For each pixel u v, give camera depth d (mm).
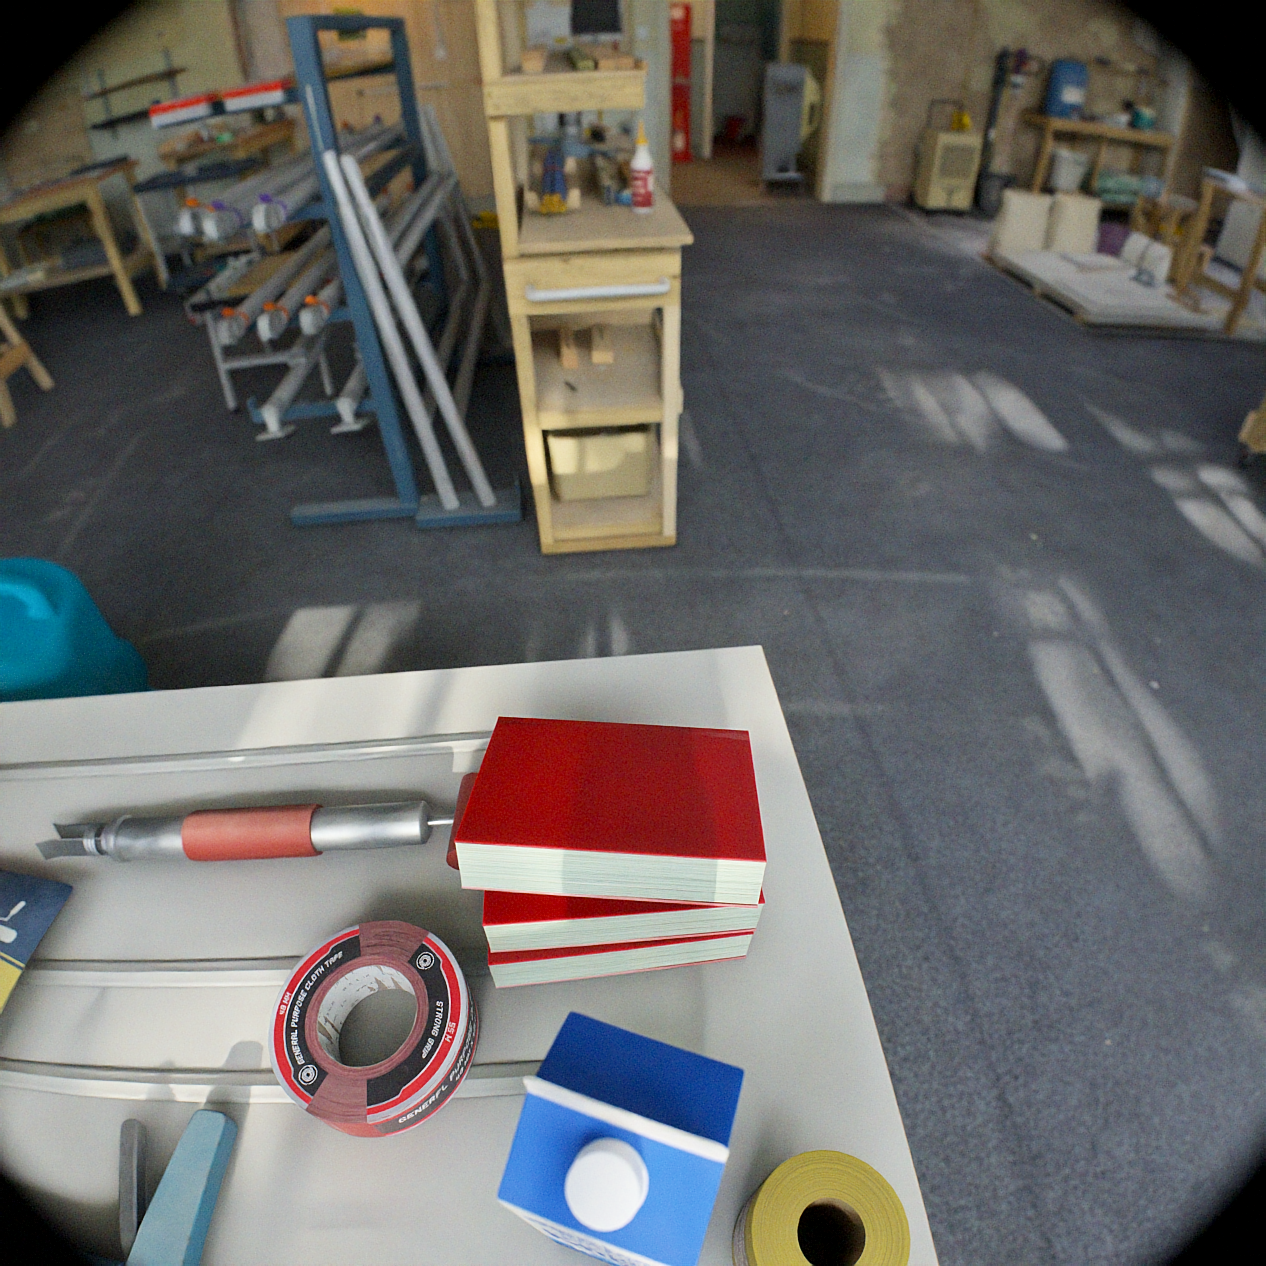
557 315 2318
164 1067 491
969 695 1750
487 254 4811
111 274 5351
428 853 627
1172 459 2600
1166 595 2009
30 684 1154
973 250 4743
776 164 6506
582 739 532
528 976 527
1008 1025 1184
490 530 2330
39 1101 463
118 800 671
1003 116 5412
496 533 2317
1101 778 1553
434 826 623
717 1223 423
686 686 764
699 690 759
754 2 8060
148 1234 380
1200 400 3008
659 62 5063
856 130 5485
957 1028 1188
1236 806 1474
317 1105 434
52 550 2361
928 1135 1067
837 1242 378
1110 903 1335
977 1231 959
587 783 491
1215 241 5537
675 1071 288
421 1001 486
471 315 3247
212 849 595
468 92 5097
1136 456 2613
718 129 9122
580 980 543
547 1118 267
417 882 606
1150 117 5158
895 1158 444
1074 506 2357
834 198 5846
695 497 2440
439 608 2050
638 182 1720
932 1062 1150
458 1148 458
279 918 583
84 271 4238
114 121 4713
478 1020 522
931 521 2301
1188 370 3263
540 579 2135
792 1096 478
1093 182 5380
